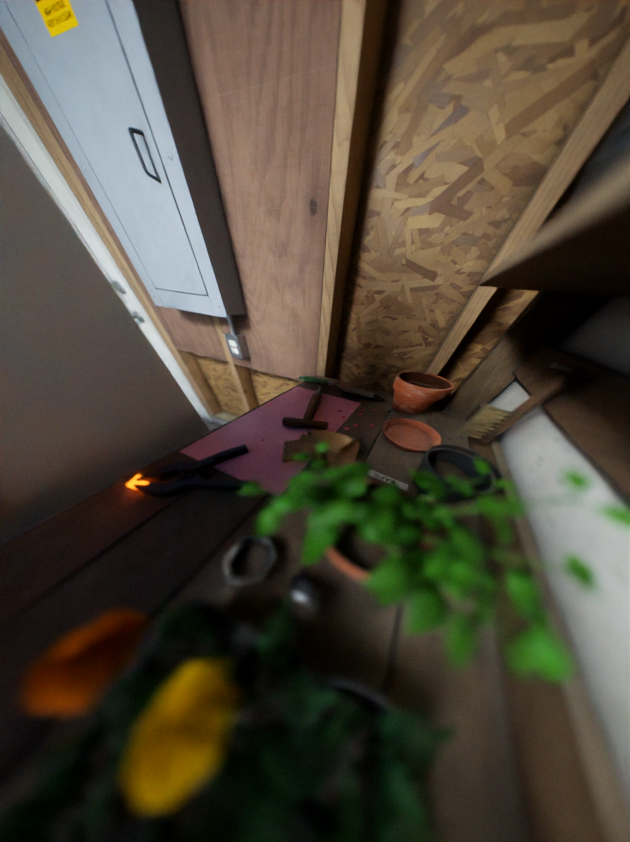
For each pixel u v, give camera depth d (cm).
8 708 14.2
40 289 21.8
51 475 29.8
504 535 12.8
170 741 7.7
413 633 12.5
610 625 14.8
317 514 15.7
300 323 65.2
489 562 24.5
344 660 17.5
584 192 20.5
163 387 38.0
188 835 8.7
